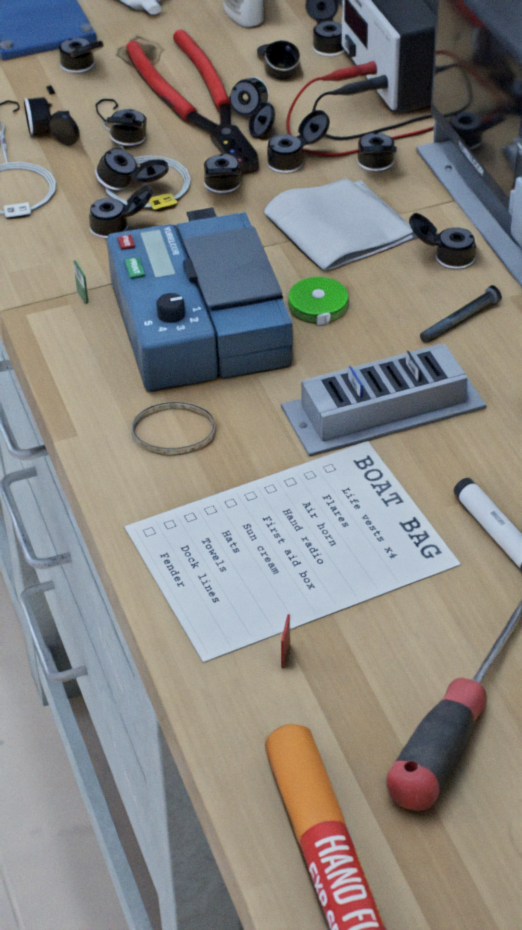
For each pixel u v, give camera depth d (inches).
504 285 57.37
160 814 57.34
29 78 66.85
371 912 39.66
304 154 62.91
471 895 41.18
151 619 47.42
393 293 57.19
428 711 45.04
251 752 44.22
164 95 65.07
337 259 58.39
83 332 56.07
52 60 67.73
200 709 45.22
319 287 56.79
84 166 62.63
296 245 59.11
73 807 85.29
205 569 48.62
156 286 54.53
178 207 60.77
